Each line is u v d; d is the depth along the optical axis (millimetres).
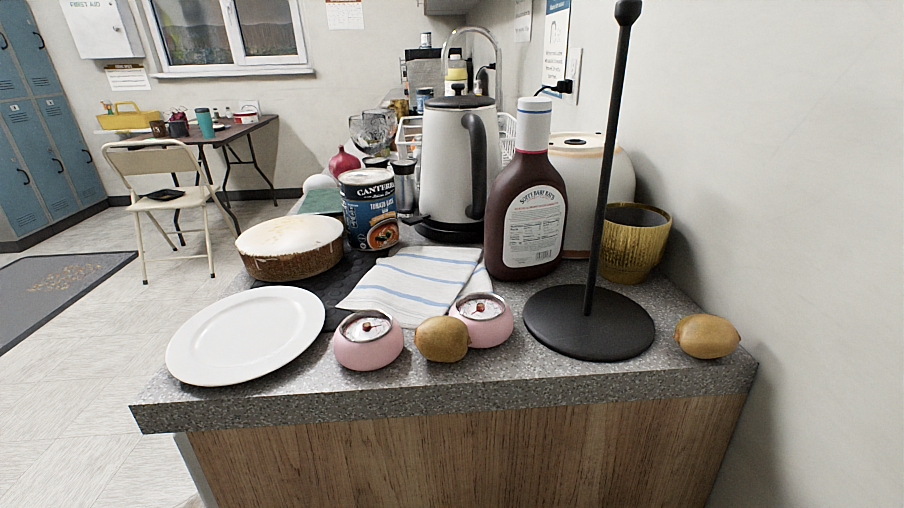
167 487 1295
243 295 524
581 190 583
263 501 467
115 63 3248
